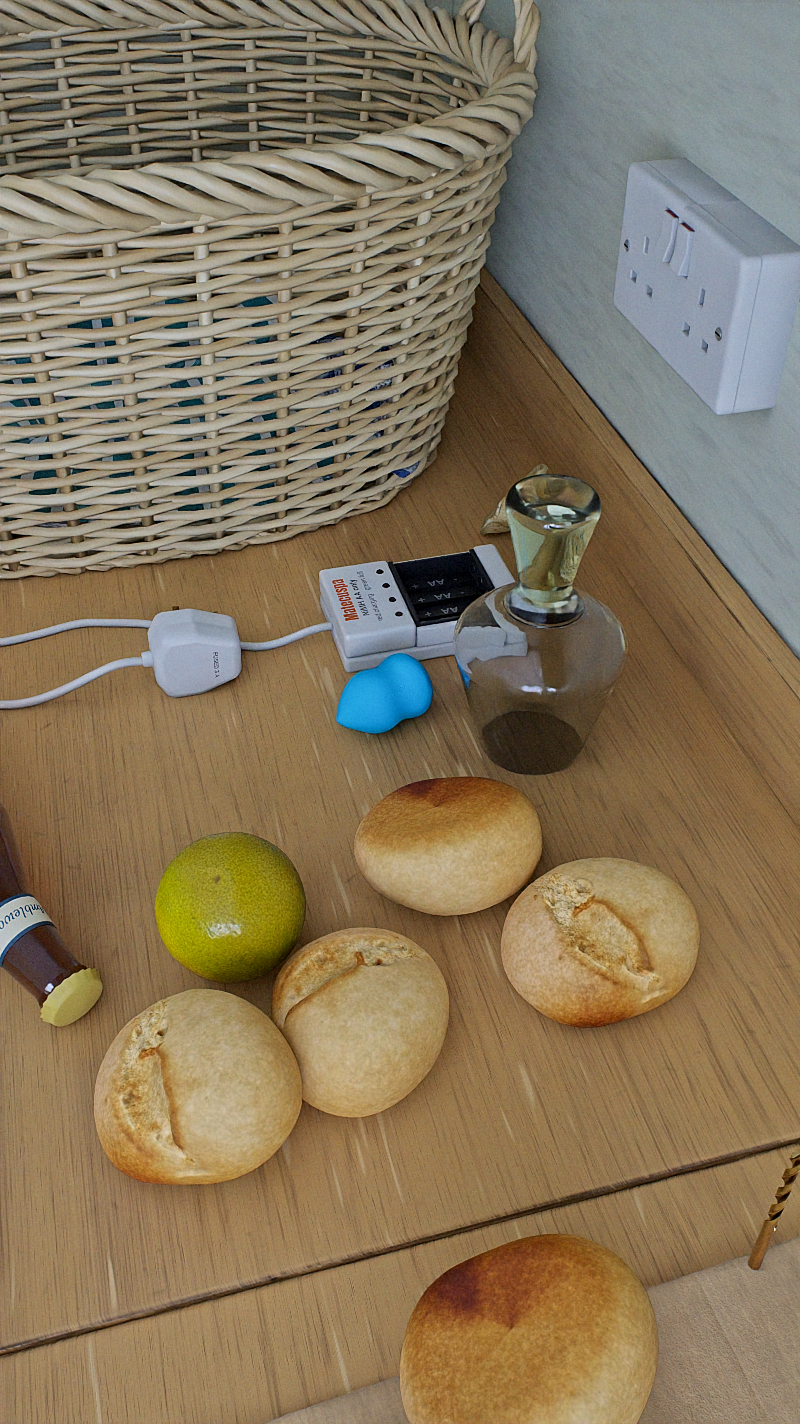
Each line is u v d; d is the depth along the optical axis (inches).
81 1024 23.66
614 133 32.12
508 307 40.64
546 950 23.12
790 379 26.19
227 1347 19.36
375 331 31.66
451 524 36.26
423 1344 17.82
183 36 38.97
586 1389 16.72
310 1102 21.75
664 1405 18.65
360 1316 19.72
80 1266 20.27
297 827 27.43
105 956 24.83
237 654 30.06
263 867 22.90
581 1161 21.68
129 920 25.50
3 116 38.85
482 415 41.00
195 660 29.81
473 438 39.90
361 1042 21.16
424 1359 17.64
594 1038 23.51
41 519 32.44
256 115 39.99
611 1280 17.76
